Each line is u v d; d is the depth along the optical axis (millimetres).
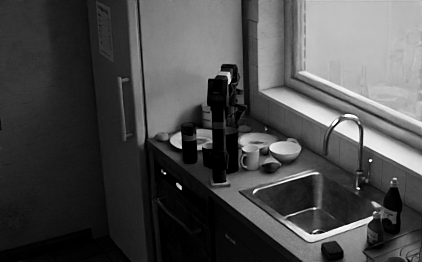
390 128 3254
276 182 3257
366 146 3169
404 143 3178
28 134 4201
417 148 3118
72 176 4428
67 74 4201
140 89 3676
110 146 4160
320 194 3351
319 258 2665
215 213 3326
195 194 3426
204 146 3452
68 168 4398
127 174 4002
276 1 3772
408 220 2893
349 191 3162
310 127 3535
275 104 3775
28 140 4213
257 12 3749
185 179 3494
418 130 3113
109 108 4034
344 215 3218
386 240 2521
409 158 3031
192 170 3410
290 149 3506
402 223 2873
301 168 3387
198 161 3501
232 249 3249
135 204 3992
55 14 4047
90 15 3996
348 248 2720
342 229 2849
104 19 3806
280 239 2805
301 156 3512
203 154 3422
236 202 3101
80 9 4110
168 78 3733
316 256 2679
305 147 3609
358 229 2848
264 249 2981
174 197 3666
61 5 4047
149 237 3992
